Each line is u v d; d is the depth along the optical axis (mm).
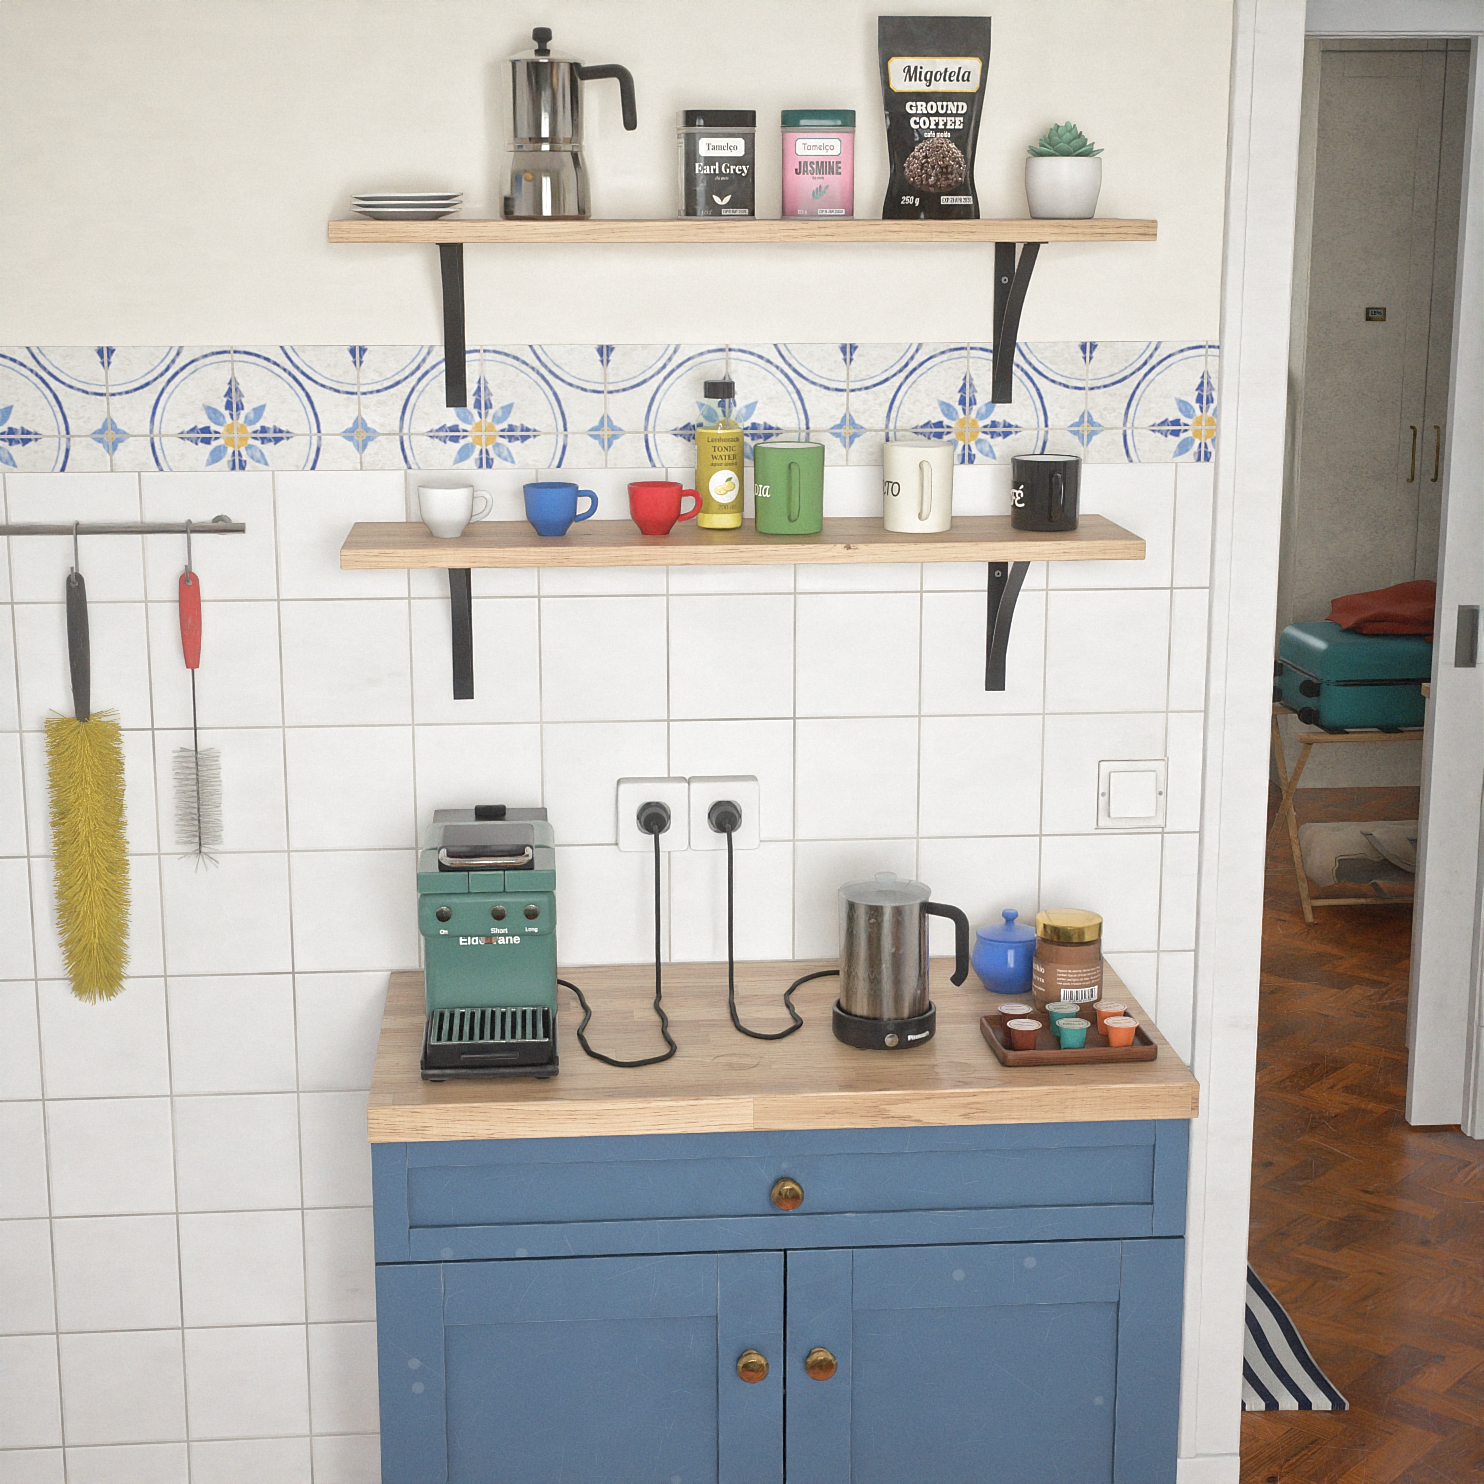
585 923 3011
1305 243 7488
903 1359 2704
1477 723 4801
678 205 2743
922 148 2734
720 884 3014
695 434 2794
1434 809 4831
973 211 2773
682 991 2923
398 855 2974
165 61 2768
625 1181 2634
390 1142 2596
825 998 2897
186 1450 3114
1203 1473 3214
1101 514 2955
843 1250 2662
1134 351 2915
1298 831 6635
